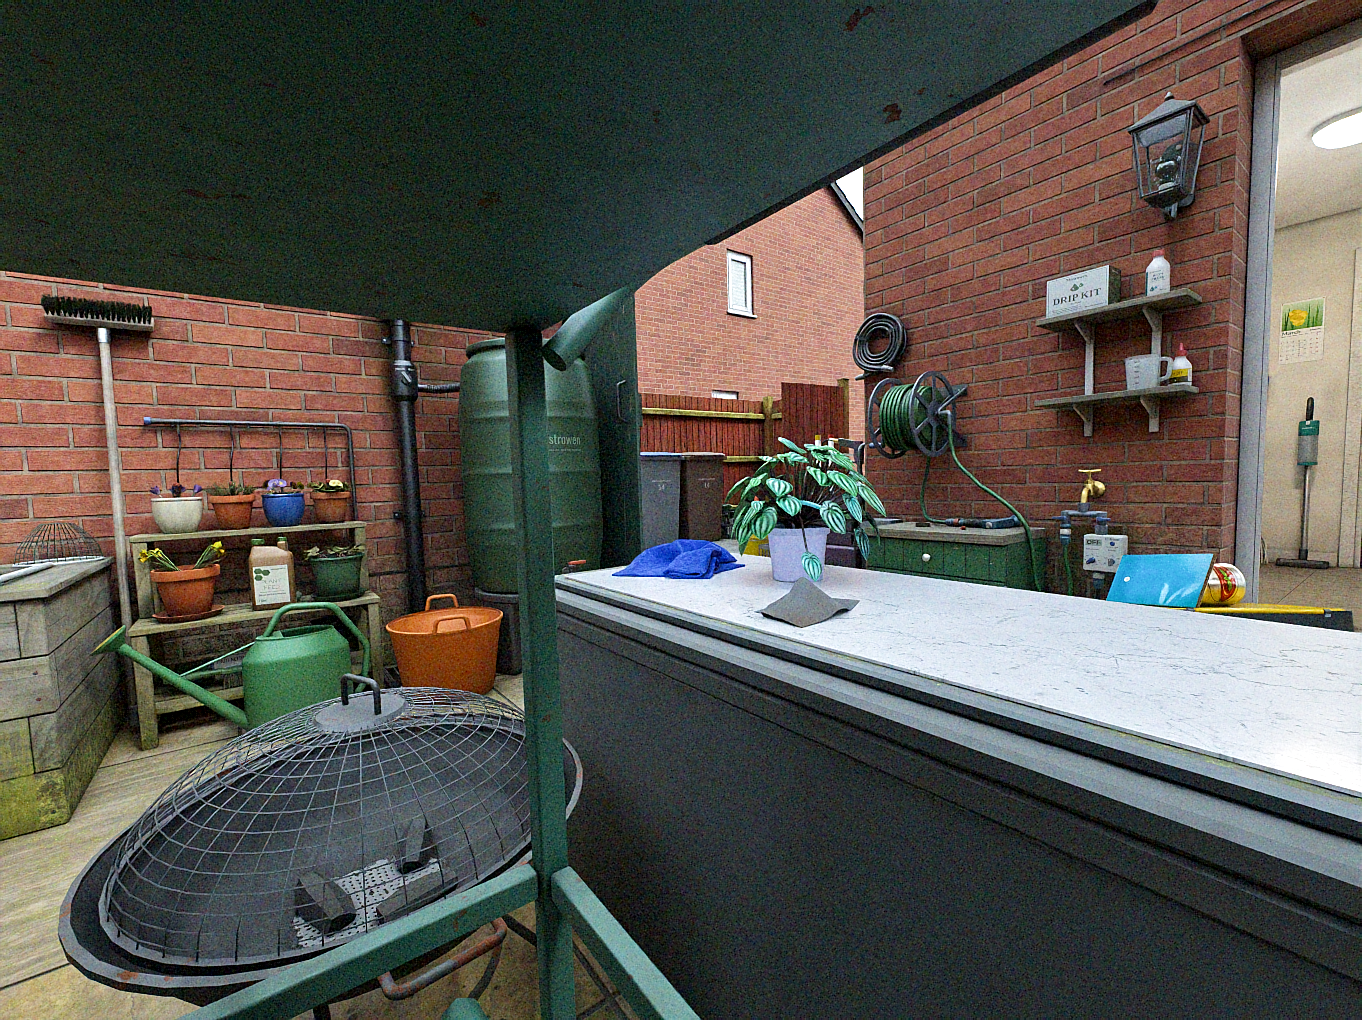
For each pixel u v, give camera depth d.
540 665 0.473
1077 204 2.196
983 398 2.527
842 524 0.877
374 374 2.359
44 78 0.167
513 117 0.192
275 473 2.175
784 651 0.625
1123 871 0.361
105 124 0.189
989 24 0.158
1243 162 1.911
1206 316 1.926
